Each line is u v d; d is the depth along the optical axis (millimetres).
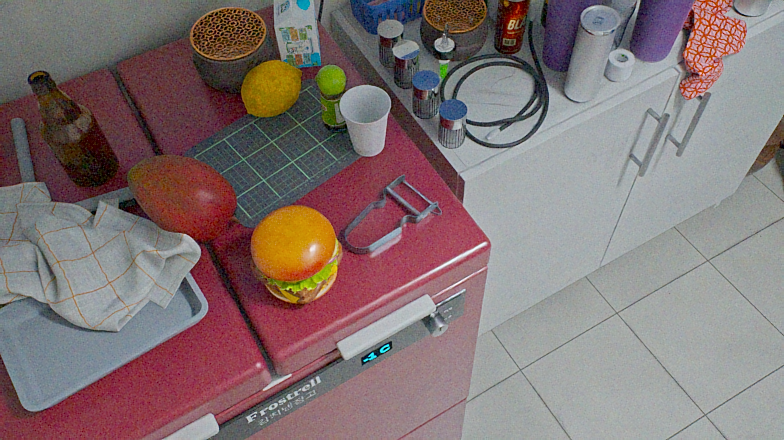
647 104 1319
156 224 994
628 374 1779
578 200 1471
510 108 1258
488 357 1809
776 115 1699
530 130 1230
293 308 918
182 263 926
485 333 1845
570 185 1399
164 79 1145
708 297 1890
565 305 1884
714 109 1491
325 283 918
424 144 1263
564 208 1464
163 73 1152
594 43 1148
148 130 1111
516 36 1291
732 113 1556
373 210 999
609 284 1916
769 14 1365
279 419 1012
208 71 1087
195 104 1115
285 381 944
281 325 906
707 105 1459
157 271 928
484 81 1295
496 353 1815
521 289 1671
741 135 1678
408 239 972
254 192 1018
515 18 1256
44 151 1068
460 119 1155
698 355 1804
